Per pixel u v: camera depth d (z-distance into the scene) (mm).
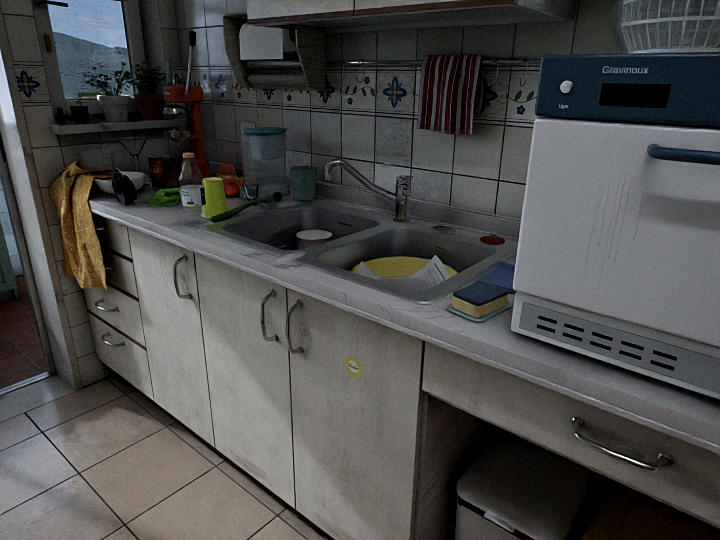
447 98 1383
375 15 1167
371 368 1105
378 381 1102
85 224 1805
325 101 1751
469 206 1497
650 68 618
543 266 778
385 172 1664
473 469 1239
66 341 2130
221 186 1554
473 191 1475
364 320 1080
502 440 1339
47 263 2001
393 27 1458
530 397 866
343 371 1170
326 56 1695
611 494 1178
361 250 1387
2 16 1706
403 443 1103
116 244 1795
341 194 1789
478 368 920
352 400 1176
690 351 686
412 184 1608
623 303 716
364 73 1584
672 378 711
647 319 700
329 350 1182
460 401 968
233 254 1263
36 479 1732
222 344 1497
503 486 1181
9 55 1746
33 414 2061
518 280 811
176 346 1700
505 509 1136
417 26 1409
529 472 1225
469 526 1214
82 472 1766
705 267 639
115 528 1550
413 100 1524
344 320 1121
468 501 1187
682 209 639
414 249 1484
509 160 1380
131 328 1908
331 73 1701
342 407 1207
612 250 706
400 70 1526
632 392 717
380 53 1556
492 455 1283
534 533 1090
